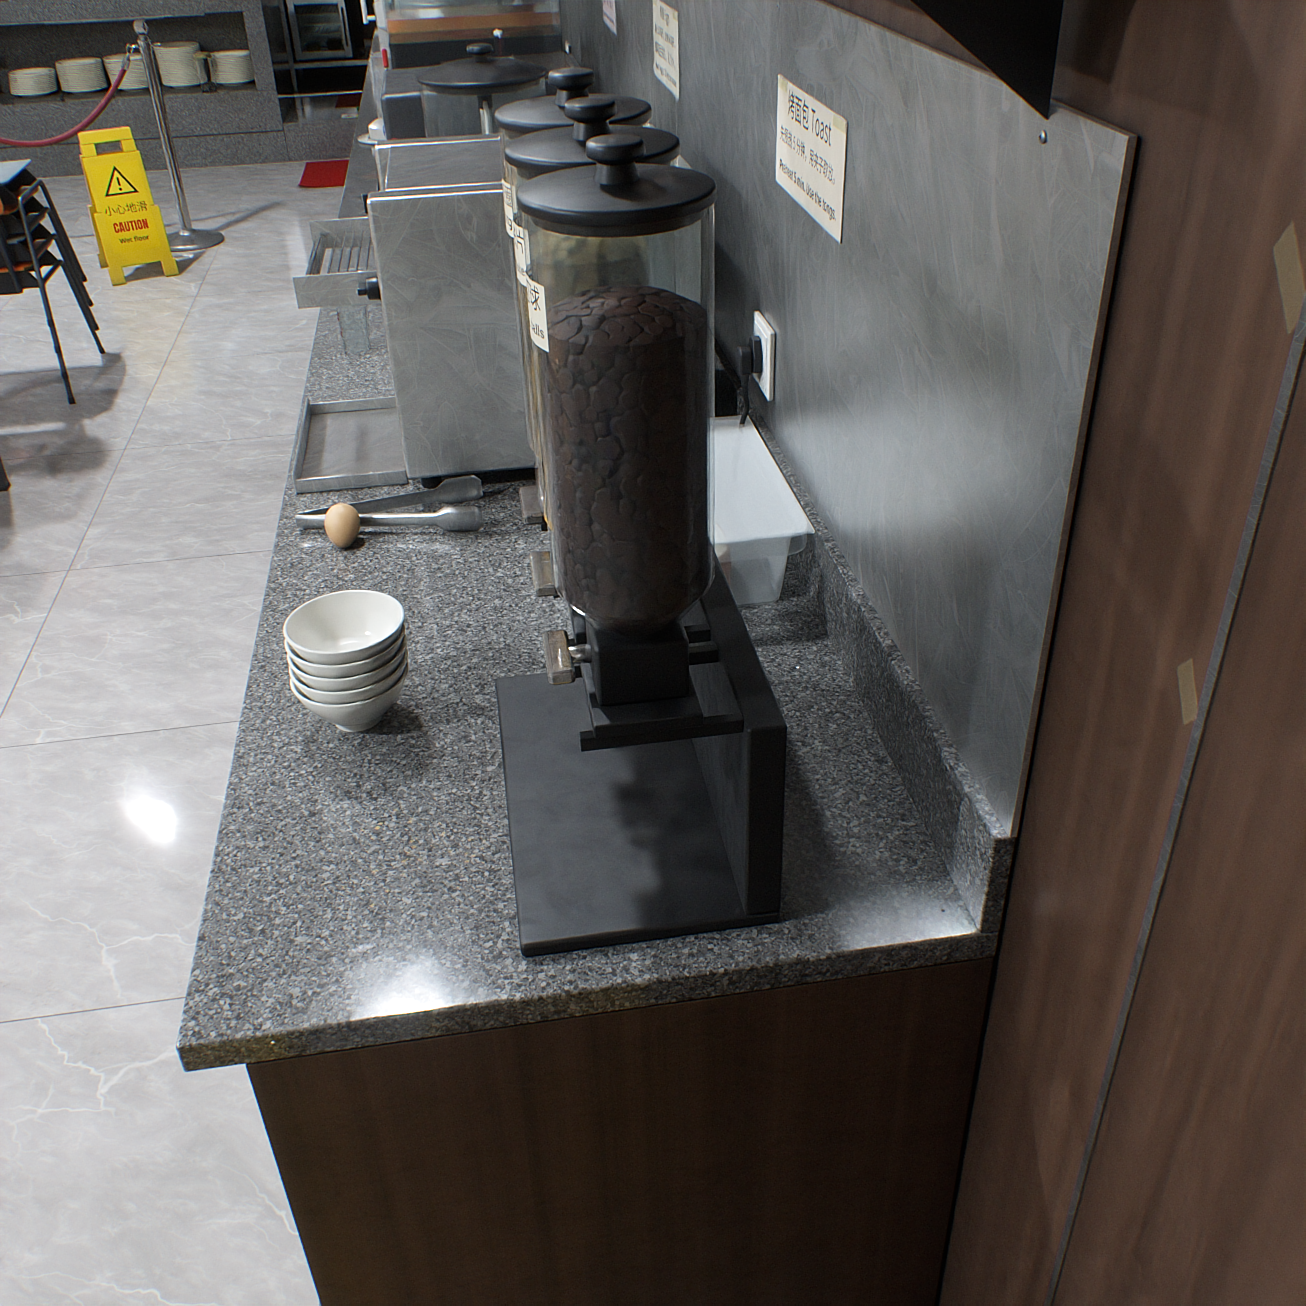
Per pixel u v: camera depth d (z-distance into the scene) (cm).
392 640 120.0
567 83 93.3
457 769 120.0
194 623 315.9
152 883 238.0
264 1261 174.4
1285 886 62.5
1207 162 62.3
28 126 718.3
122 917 230.7
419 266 152.9
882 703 119.8
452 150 171.1
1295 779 60.8
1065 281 76.5
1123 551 75.0
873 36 105.5
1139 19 67.0
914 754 111.9
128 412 432.8
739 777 96.4
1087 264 73.6
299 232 620.1
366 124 382.3
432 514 159.1
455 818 114.1
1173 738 71.6
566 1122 105.2
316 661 118.1
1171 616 70.4
